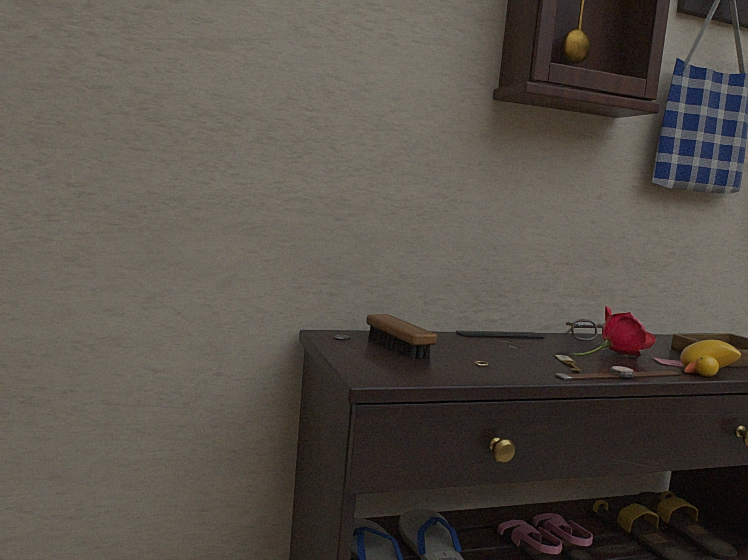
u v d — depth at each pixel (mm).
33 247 979
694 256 1376
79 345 1023
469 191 1187
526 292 1261
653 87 1136
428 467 874
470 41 1139
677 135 1262
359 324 1165
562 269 1278
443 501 1283
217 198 1051
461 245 1201
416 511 1215
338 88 1082
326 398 961
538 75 1063
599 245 1296
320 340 1048
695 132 1268
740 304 1440
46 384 1018
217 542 1151
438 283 1199
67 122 965
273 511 1174
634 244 1322
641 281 1343
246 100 1039
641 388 962
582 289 1301
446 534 1141
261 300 1102
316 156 1089
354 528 1135
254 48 1029
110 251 1014
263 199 1074
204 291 1070
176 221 1037
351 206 1123
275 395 1138
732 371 1081
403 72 1111
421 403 856
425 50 1117
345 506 867
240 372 1112
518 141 1201
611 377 972
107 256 1014
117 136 989
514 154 1203
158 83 995
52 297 999
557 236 1262
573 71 1081
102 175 992
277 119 1059
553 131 1220
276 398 1140
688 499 1380
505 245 1229
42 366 1011
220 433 1119
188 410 1095
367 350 1010
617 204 1292
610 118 1254
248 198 1066
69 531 1067
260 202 1073
